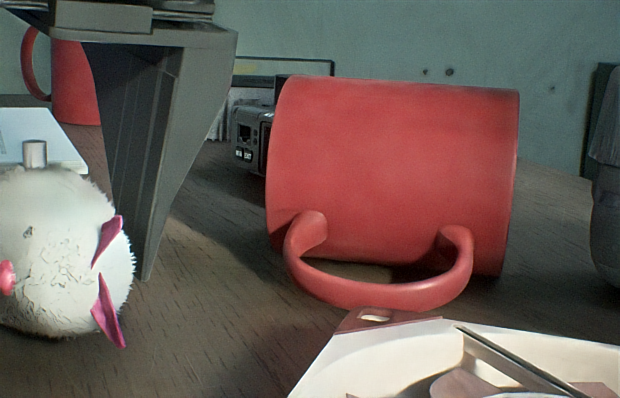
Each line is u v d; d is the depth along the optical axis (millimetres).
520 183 568
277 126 343
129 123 285
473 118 333
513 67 2236
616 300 345
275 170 341
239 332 293
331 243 351
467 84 2204
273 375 261
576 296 347
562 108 2316
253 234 415
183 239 401
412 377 235
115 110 294
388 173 332
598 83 2293
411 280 357
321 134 339
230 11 1959
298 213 344
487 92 346
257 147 527
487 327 243
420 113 337
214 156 611
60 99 723
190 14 263
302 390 198
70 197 263
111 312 245
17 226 252
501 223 326
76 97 715
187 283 340
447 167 327
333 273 362
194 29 259
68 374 255
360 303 311
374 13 2075
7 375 252
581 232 449
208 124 272
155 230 275
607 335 307
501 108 335
